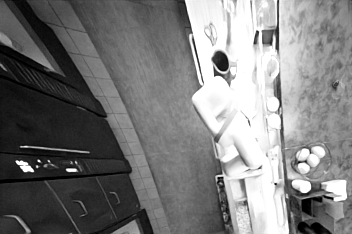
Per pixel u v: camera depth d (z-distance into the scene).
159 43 1.372
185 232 1.797
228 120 0.350
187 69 1.438
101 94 1.377
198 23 0.781
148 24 1.343
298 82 0.655
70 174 1.034
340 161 0.791
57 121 1.049
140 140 1.491
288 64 0.631
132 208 1.426
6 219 0.808
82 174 1.093
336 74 0.682
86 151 1.142
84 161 1.121
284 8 0.591
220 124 0.362
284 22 0.599
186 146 1.581
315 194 0.697
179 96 1.469
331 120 0.727
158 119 1.478
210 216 1.816
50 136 0.995
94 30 1.306
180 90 1.462
